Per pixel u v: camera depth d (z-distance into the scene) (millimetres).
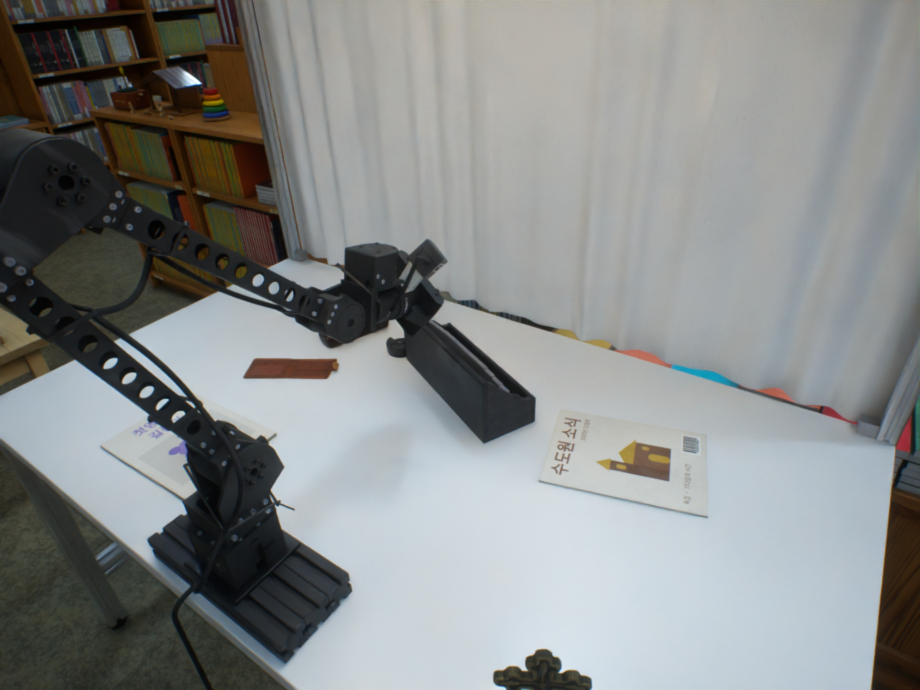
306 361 1272
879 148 856
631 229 1132
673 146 1034
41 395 1215
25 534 1840
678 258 1112
